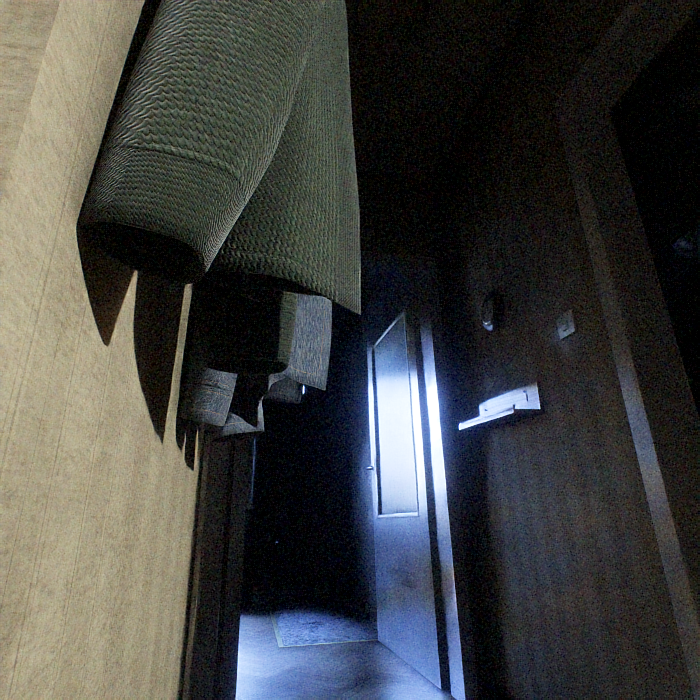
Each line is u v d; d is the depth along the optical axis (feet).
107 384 0.989
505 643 5.820
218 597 5.552
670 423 3.891
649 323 4.226
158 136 0.850
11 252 0.580
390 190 8.788
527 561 5.457
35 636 0.706
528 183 5.848
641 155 8.497
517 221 6.054
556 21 5.446
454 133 7.920
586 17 4.929
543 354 5.360
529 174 5.836
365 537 12.885
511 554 5.791
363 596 12.757
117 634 1.176
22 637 0.664
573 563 4.693
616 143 5.020
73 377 0.801
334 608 12.996
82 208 0.801
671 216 10.259
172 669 2.187
